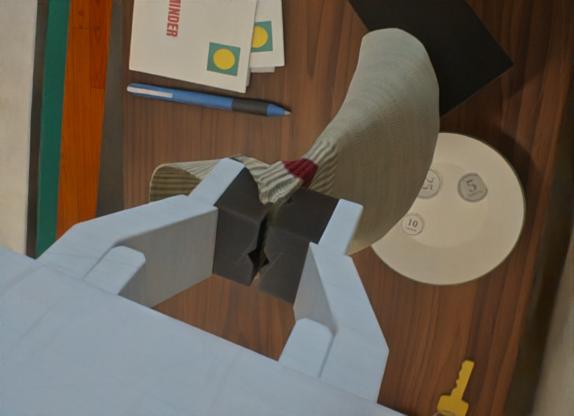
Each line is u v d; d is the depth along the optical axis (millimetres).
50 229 520
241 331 454
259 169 102
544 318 474
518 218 335
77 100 1426
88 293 64
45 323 58
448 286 384
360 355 72
